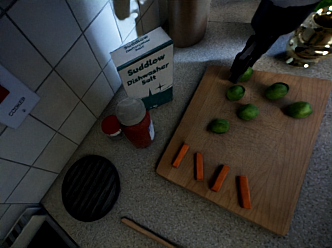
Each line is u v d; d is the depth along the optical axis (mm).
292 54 357
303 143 302
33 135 357
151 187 383
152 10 505
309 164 304
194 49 503
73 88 389
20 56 270
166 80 379
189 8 411
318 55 330
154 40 308
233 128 354
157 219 352
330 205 274
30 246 425
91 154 476
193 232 322
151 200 372
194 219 330
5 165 334
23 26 256
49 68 320
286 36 419
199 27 460
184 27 458
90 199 405
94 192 410
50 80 332
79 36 344
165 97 436
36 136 364
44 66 310
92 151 479
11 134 316
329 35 302
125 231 364
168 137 418
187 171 350
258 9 264
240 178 304
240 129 348
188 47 514
